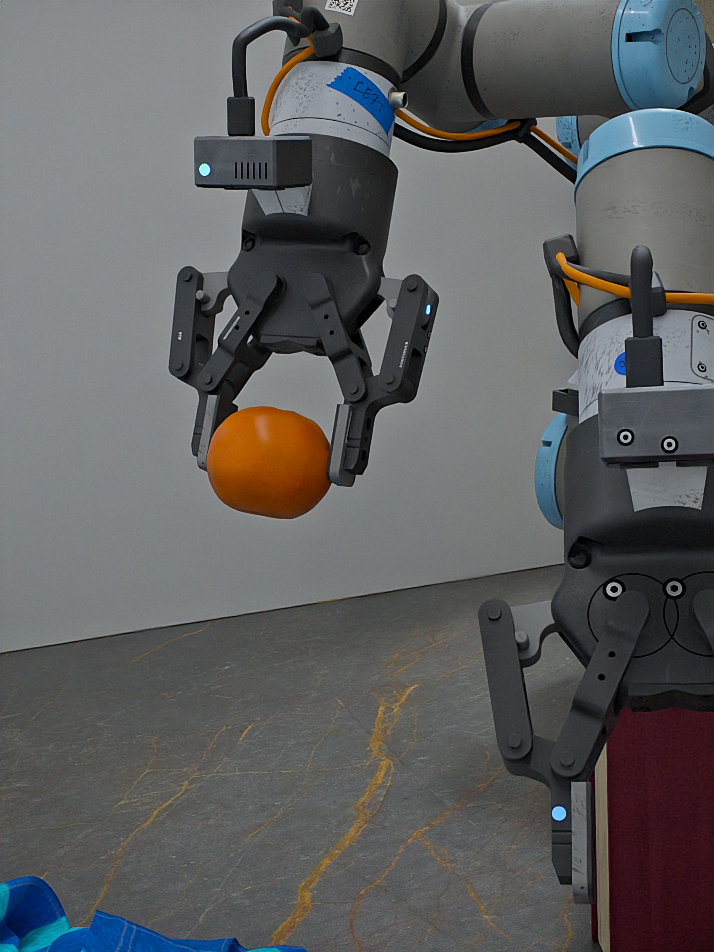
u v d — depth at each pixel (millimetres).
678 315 565
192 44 1194
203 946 732
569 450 567
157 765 999
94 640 1256
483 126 875
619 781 698
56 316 1199
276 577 1305
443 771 965
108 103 1181
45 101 1165
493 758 980
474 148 832
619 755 696
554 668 1134
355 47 766
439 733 1025
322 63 765
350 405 746
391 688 1112
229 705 1097
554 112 817
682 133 601
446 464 1339
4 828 918
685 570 543
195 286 788
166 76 1192
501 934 768
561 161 861
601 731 540
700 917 717
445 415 1329
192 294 788
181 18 1187
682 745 697
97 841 895
